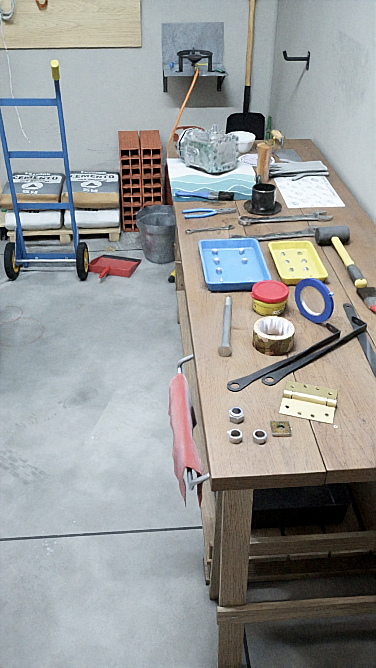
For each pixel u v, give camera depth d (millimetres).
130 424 2404
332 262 1856
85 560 1908
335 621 1748
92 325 2965
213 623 1742
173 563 1900
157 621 1747
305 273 1793
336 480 1198
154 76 3608
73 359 2745
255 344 1489
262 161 2323
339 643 1696
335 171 2528
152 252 3424
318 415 1297
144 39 3487
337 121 2476
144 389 2577
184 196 2266
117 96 3660
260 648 1684
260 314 1622
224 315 1588
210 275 1783
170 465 2230
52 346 2825
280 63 3434
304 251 1906
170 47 3518
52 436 2350
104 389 2576
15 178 3712
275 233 1992
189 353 2555
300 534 1825
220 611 1481
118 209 3654
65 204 3210
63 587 1833
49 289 3239
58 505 2082
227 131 3775
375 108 2069
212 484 1173
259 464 1190
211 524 1854
